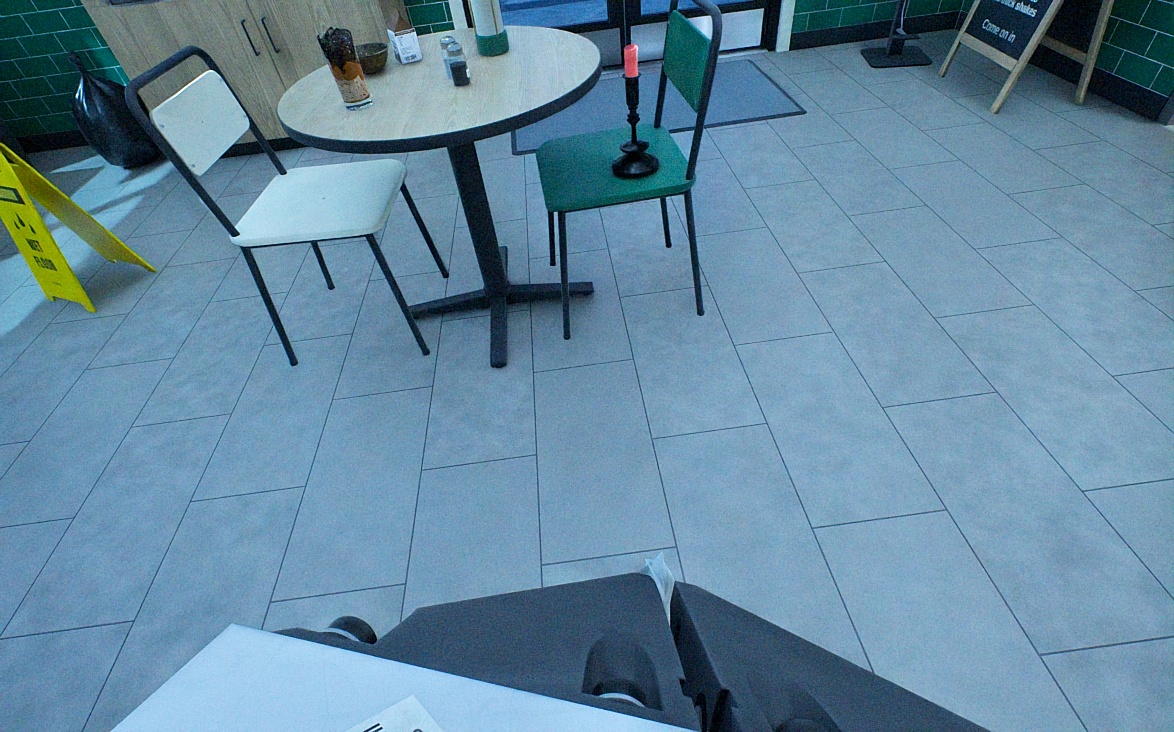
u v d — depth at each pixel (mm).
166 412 1708
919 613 1100
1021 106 2635
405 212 2470
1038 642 1045
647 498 1339
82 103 2908
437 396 1647
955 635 1066
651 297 1882
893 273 1851
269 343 1901
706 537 1255
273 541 1353
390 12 2803
